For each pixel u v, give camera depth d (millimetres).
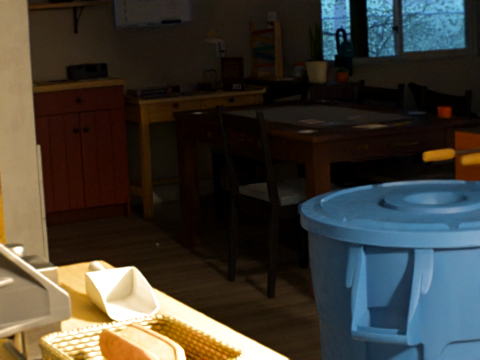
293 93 6924
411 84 7808
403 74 8639
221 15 7877
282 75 7654
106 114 7163
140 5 7583
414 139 5277
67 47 7397
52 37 7341
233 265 5590
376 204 2897
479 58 8962
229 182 5537
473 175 3906
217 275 5739
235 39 7950
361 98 6562
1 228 3894
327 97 7172
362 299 2640
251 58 8027
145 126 7139
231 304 5193
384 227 2615
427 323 2602
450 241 2538
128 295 1892
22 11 4974
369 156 5173
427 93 6010
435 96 5945
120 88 7183
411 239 2555
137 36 7613
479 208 2779
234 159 6944
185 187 6318
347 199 2983
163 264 6025
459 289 2576
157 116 7175
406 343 2542
